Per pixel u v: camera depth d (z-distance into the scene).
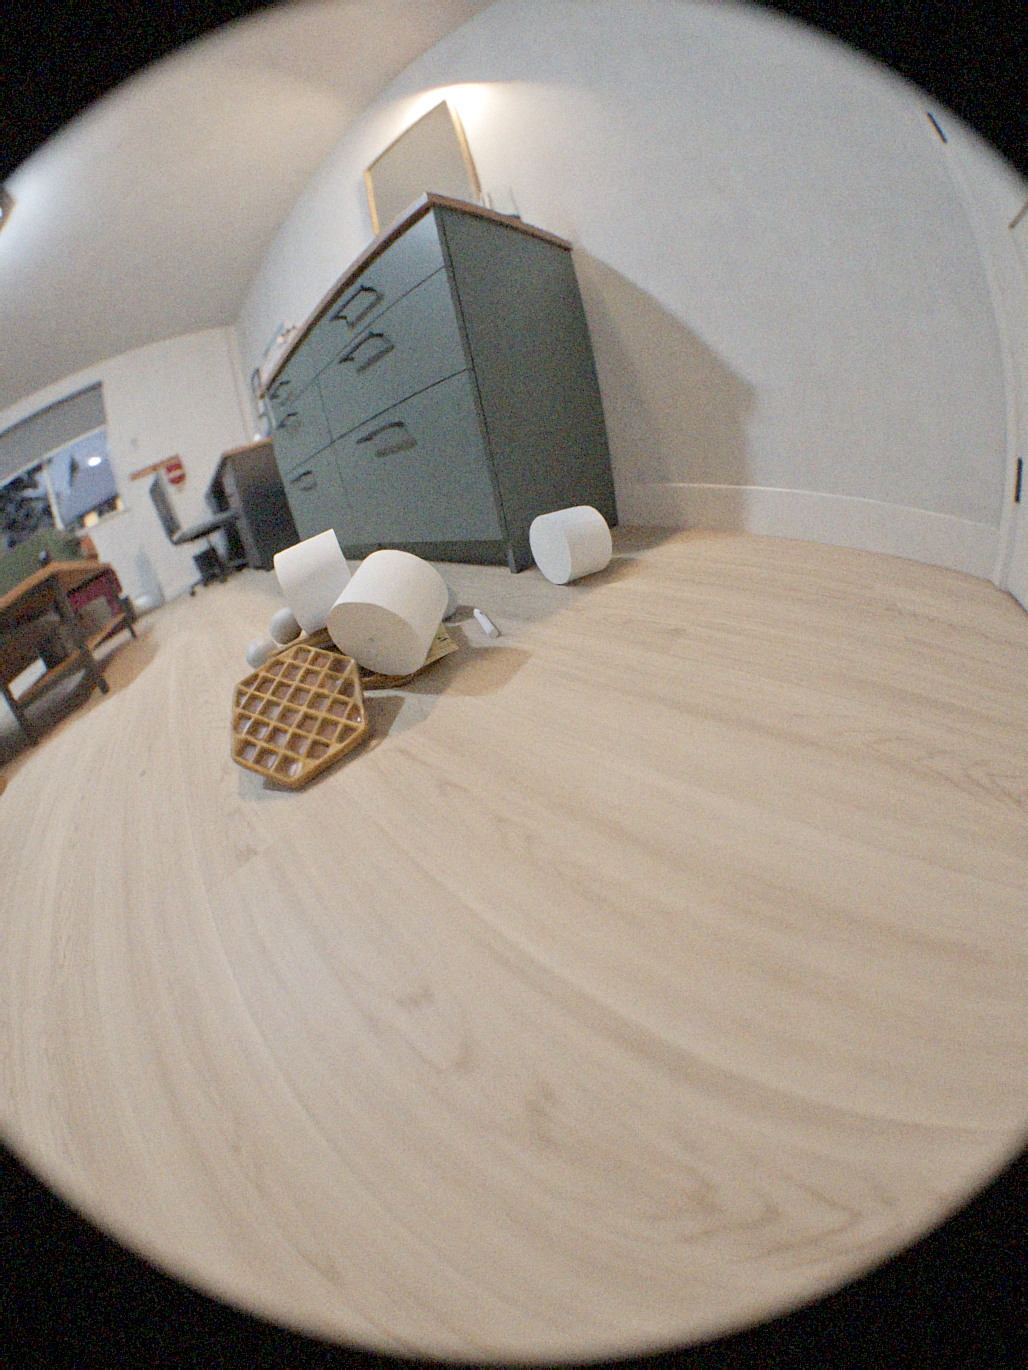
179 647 1.032
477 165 0.591
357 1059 0.142
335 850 0.292
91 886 0.236
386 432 0.857
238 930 0.220
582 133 0.391
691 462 0.877
